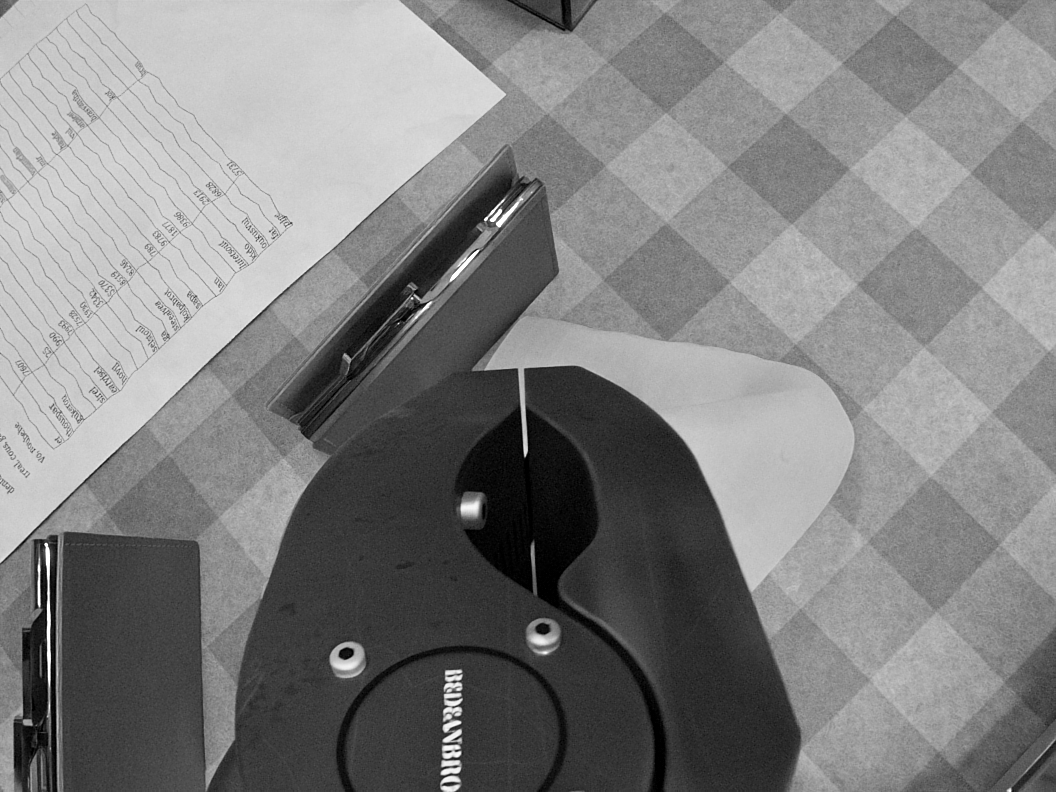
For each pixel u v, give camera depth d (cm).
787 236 31.0
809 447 25.4
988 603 27.7
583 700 8.6
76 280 33.2
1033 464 28.5
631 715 8.4
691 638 9.2
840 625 28.1
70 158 34.4
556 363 29.9
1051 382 29.0
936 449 29.0
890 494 28.8
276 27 34.8
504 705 8.6
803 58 32.4
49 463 31.7
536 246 27.1
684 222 31.5
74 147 34.5
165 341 32.2
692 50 32.9
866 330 30.0
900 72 31.9
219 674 29.6
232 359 32.0
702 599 9.7
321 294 32.2
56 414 32.1
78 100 34.9
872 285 30.3
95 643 23.2
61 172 34.3
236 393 31.7
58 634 21.8
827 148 31.6
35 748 21.7
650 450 12.6
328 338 22.8
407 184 32.8
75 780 21.4
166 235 33.1
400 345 23.5
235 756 9.4
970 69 31.7
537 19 33.8
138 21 35.5
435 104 33.3
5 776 29.5
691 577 10.1
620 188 32.0
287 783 7.8
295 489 30.7
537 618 9.6
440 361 27.3
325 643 9.4
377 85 33.7
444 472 12.4
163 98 34.5
